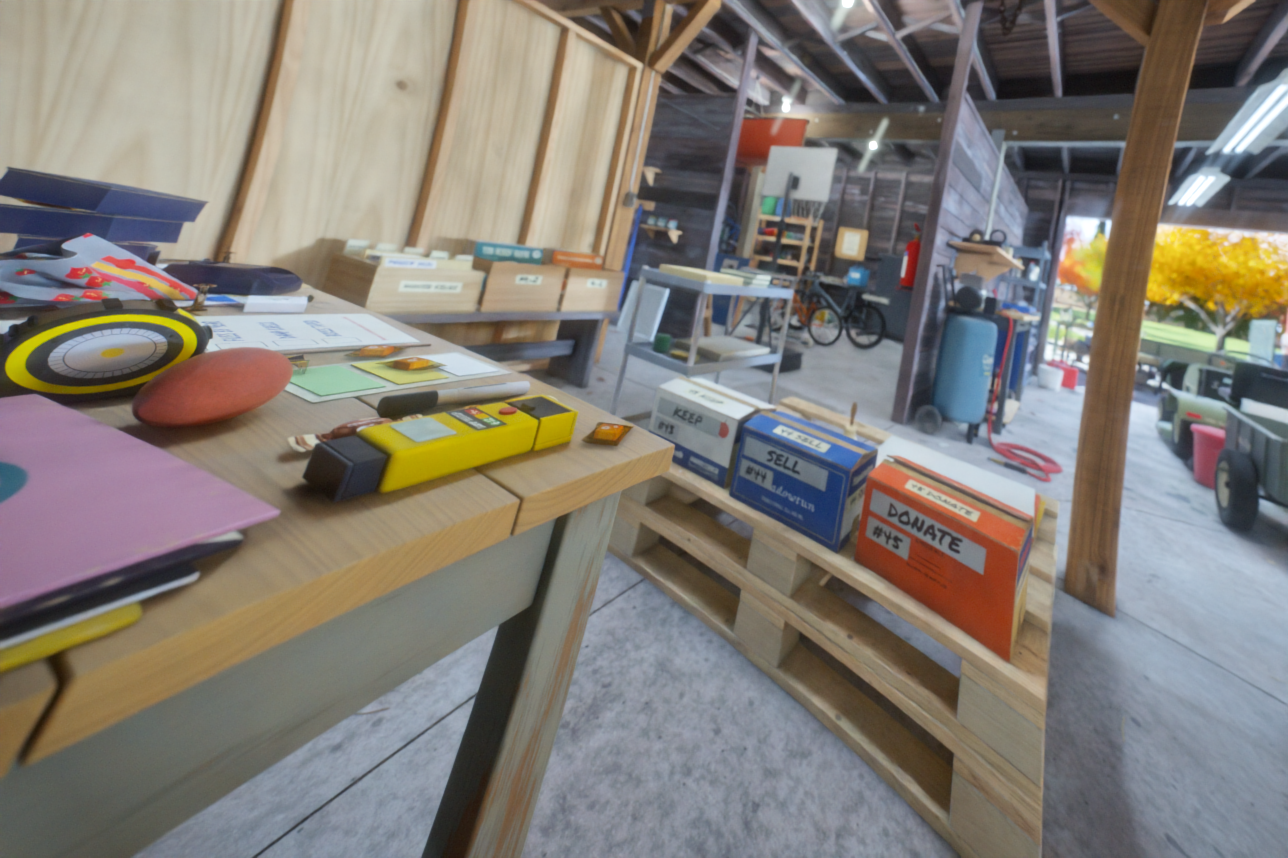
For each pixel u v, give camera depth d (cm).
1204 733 139.7
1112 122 436.5
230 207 211.8
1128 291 180.9
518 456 44.9
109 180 194.2
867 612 145.6
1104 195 686.4
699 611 131.8
